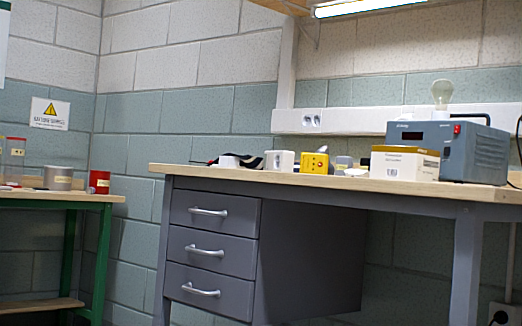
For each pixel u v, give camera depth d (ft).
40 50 10.474
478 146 4.817
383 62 6.923
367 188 4.550
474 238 4.064
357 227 6.536
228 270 5.667
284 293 5.772
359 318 6.877
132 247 10.050
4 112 10.087
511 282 5.695
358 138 7.087
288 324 7.591
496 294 5.827
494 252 5.871
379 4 6.295
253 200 5.511
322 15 6.837
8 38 10.085
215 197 5.871
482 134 4.858
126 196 10.289
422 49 6.590
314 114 7.345
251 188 5.578
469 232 4.079
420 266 6.403
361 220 6.582
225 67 8.794
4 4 10.013
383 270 6.711
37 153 10.508
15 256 10.310
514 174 5.735
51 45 10.621
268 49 8.220
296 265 5.876
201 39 9.231
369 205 4.677
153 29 10.121
